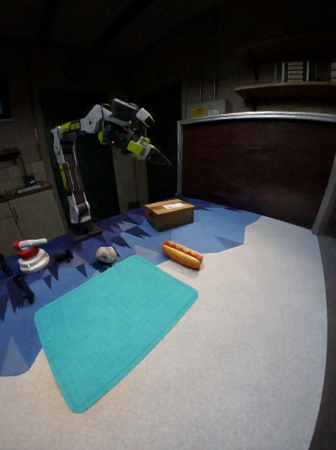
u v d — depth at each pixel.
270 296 0.343
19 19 0.460
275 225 0.719
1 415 0.097
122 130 0.340
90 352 0.233
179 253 0.461
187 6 0.720
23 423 0.102
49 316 0.290
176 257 0.466
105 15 0.755
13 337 0.227
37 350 0.217
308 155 0.557
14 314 0.277
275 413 0.133
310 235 0.615
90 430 0.123
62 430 0.113
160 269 0.454
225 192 0.960
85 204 0.597
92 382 0.186
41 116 1.266
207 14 0.785
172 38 1.120
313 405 0.124
